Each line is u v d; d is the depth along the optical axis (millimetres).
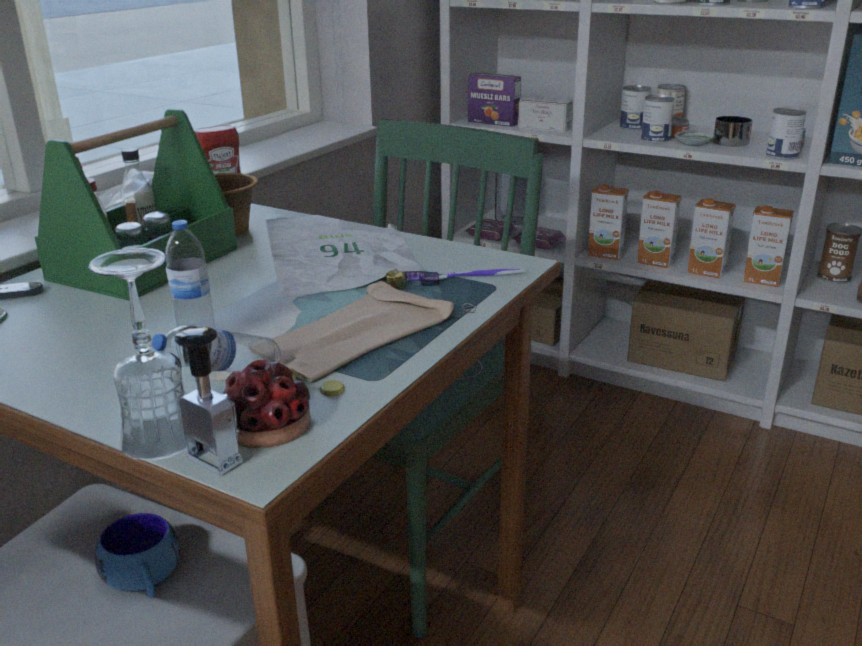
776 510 1957
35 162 1560
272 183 1909
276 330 1160
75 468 1587
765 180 2320
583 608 1686
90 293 1287
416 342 1121
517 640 1613
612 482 2062
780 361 2177
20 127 1519
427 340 1126
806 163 1973
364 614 1678
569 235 2346
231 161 1592
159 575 1103
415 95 2362
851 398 2170
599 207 2309
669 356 2388
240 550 1183
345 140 2084
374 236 1502
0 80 1480
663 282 2482
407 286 1294
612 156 2471
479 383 1602
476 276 1330
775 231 2108
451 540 1876
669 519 1932
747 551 1831
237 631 1047
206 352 820
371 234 1512
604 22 2181
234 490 835
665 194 2260
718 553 1827
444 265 1375
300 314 1206
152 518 1162
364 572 1787
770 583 1743
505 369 1448
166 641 1034
